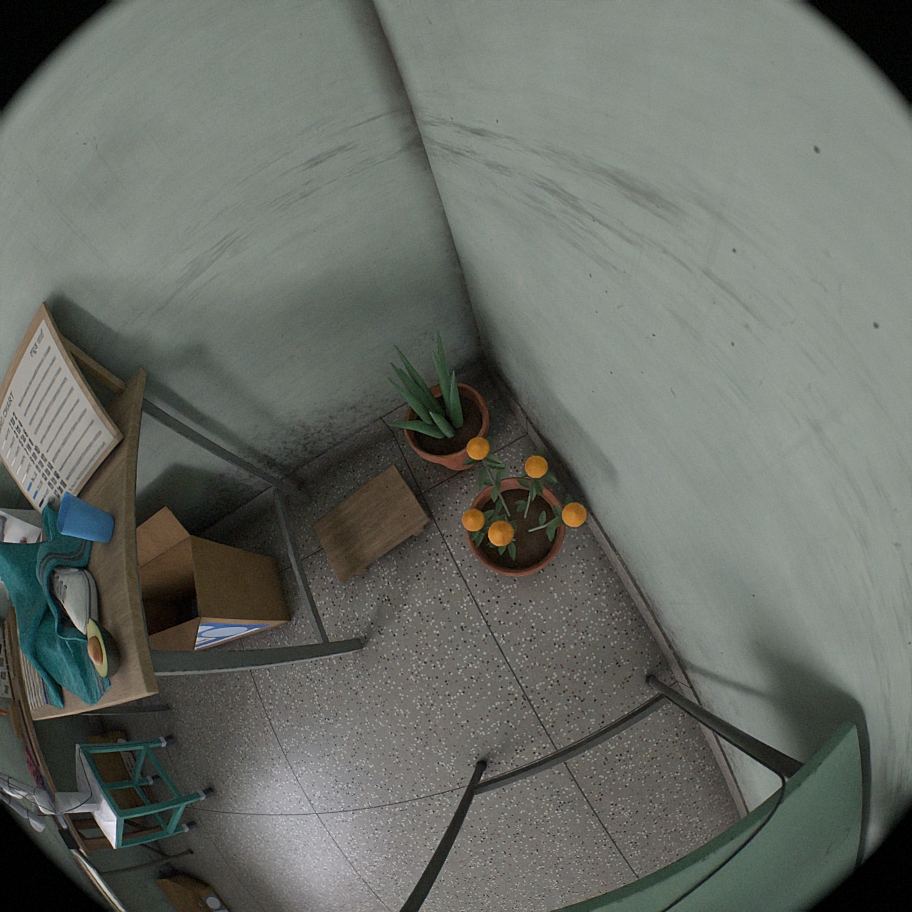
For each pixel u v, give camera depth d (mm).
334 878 592
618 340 387
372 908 506
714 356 248
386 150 491
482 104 288
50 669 283
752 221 137
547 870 542
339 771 814
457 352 1077
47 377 336
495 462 634
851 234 73
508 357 897
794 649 245
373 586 1049
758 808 122
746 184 122
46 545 334
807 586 215
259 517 1243
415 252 723
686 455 368
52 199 175
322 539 1054
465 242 676
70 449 413
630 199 227
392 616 1000
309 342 792
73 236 265
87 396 394
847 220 70
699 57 71
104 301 406
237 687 988
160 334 547
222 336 648
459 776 760
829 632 183
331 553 1030
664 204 198
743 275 172
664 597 642
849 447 138
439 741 819
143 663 293
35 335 289
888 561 109
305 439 1069
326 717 901
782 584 256
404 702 887
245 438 928
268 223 509
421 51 269
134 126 201
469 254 702
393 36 271
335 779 802
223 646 1064
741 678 393
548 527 646
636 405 430
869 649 123
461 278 844
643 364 365
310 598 892
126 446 452
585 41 121
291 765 838
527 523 841
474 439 631
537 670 855
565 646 864
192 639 639
